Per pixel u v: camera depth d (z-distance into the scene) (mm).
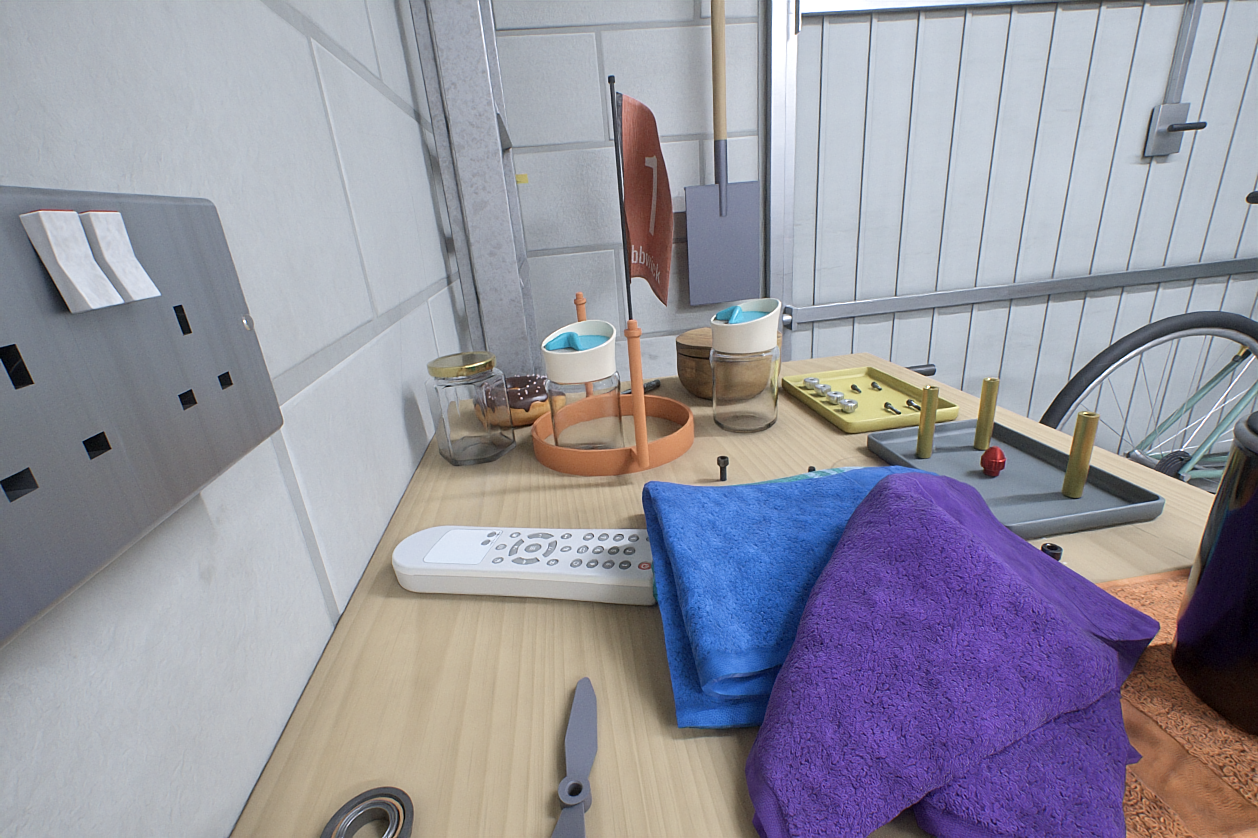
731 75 1312
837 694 227
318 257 396
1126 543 357
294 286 353
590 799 227
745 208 1354
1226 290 1738
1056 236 1604
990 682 217
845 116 1416
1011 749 208
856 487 350
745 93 1329
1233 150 1585
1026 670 218
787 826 203
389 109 650
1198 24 1461
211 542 244
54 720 164
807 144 1426
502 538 384
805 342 1605
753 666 258
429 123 904
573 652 308
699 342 666
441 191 930
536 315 1435
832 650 237
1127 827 199
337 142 465
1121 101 1500
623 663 298
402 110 722
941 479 324
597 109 1297
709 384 657
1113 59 1461
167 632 212
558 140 1307
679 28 1266
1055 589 279
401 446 533
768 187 1392
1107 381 1794
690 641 264
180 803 208
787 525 322
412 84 804
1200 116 1540
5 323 120
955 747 203
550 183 1336
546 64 1253
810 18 1331
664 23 1259
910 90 1417
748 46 1297
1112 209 1600
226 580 251
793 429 578
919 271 1581
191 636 224
